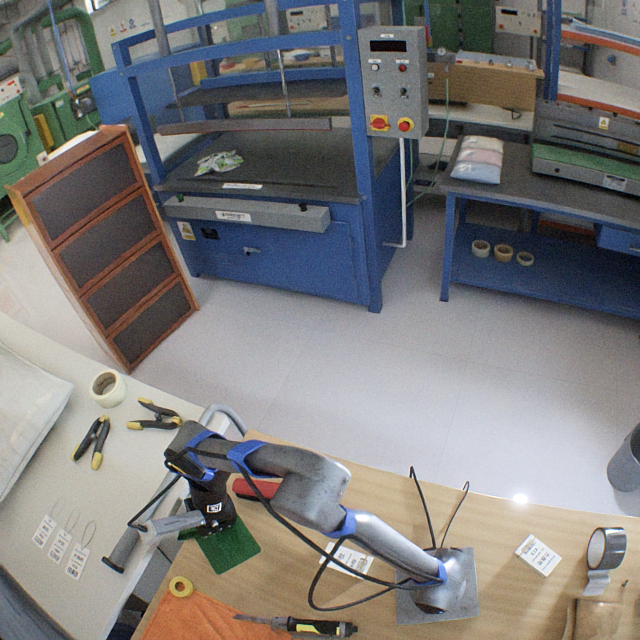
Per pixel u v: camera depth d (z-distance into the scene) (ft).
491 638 1.761
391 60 4.128
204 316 7.788
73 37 20.739
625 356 5.992
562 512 2.288
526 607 1.865
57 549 2.240
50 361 3.705
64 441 2.984
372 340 6.948
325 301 7.735
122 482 2.707
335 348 6.907
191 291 7.567
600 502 4.367
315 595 2.128
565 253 7.170
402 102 4.481
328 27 5.201
